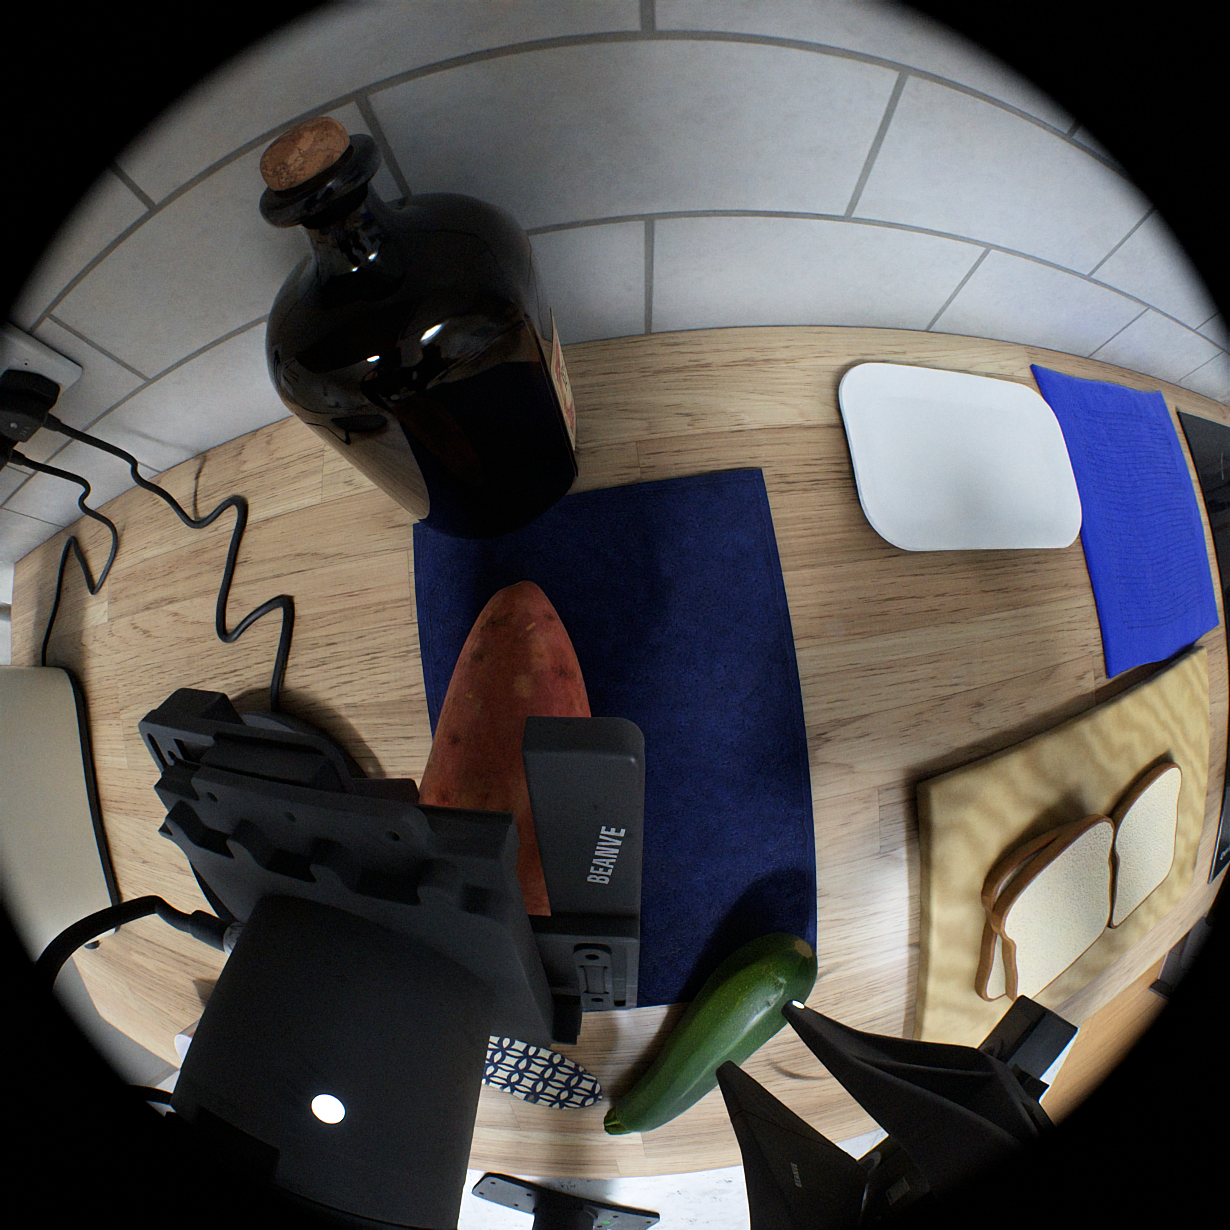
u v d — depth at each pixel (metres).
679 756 0.258
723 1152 0.225
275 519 0.289
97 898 0.234
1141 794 0.208
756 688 0.260
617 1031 0.245
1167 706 0.224
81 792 0.254
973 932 0.222
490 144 0.135
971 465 0.264
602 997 0.116
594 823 0.090
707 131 0.138
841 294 0.249
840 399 0.263
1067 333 0.247
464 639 0.270
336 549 0.284
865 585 0.266
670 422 0.281
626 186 0.169
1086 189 0.108
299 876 0.070
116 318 0.139
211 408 0.253
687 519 0.271
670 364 0.285
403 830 0.068
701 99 0.121
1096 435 0.264
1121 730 0.227
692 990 0.242
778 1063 0.235
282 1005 0.052
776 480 0.275
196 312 0.169
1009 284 0.211
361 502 0.286
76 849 0.228
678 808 0.255
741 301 0.259
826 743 0.259
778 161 0.152
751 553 0.267
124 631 0.290
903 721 0.257
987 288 0.221
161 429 0.249
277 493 0.291
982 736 0.253
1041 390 0.271
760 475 0.271
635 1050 0.242
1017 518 0.259
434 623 0.271
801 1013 0.123
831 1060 0.097
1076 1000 0.215
